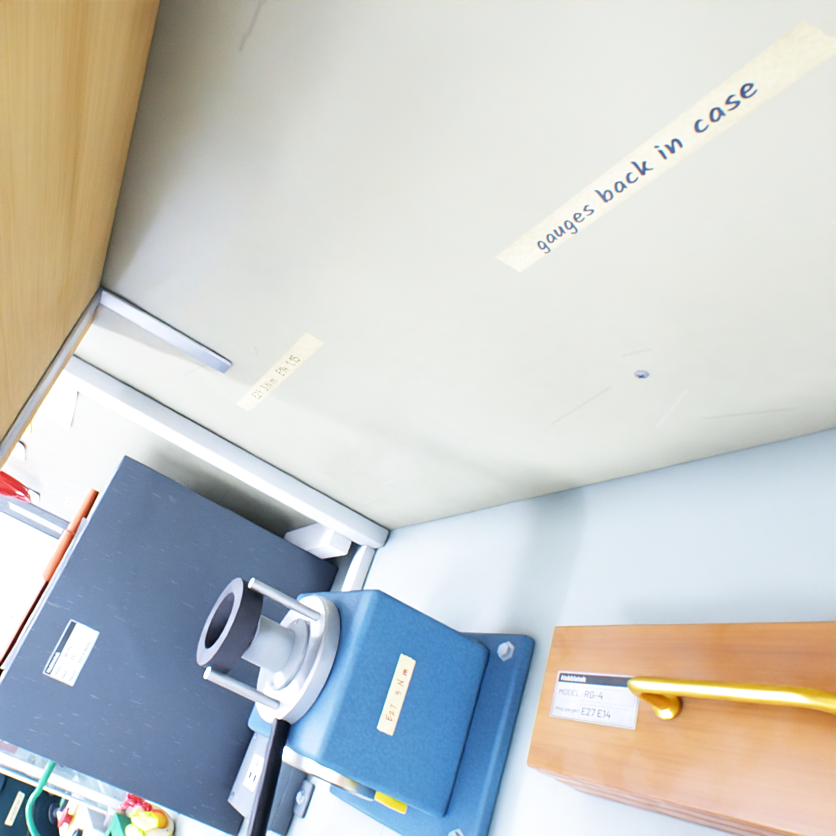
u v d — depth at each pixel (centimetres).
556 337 39.7
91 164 34.0
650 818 35.6
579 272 34.6
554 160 29.6
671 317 34.8
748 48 23.0
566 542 52.5
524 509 59.7
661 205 29.4
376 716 47.1
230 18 30.0
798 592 34.5
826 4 21.1
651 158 27.7
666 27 23.4
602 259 33.3
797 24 21.8
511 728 47.3
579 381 42.4
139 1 27.8
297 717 49.6
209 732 80.5
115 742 76.5
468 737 49.5
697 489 43.6
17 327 37.2
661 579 42.6
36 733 73.9
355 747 46.0
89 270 48.8
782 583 35.5
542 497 58.2
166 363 65.9
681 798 30.2
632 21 23.7
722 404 39.0
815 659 28.0
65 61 23.6
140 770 76.8
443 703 49.2
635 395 41.4
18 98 21.5
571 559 51.0
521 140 29.4
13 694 74.0
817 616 33.1
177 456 91.7
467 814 45.8
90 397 77.2
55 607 77.7
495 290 38.3
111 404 76.3
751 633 31.0
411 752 47.4
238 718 82.1
